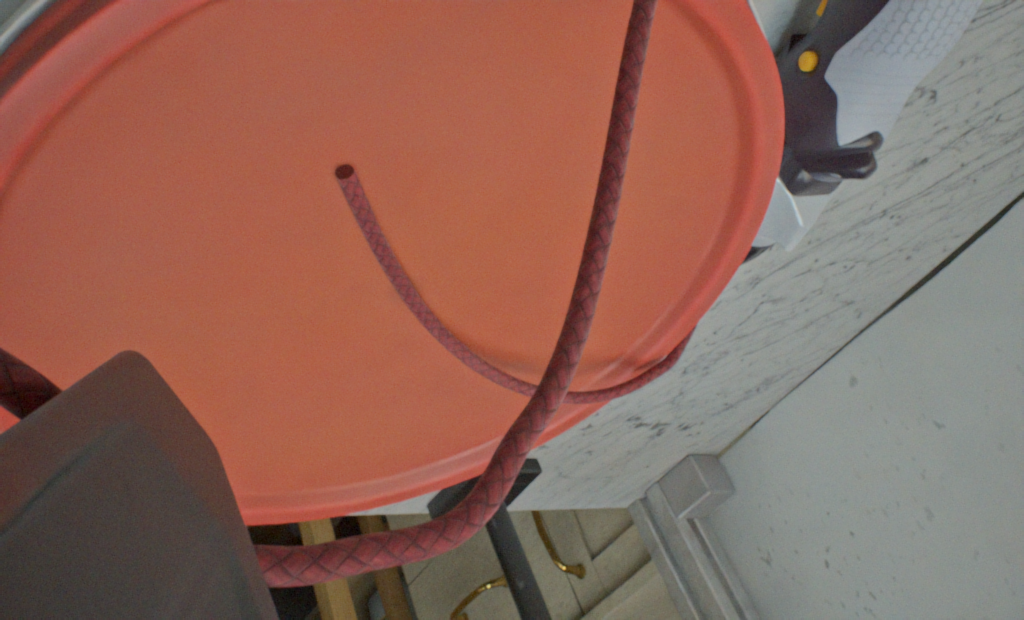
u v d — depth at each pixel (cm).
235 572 6.6
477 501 9.6
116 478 6.0
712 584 66.6
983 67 44.9
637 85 12.7
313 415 21.8
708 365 59.3
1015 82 47.0
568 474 64.5
